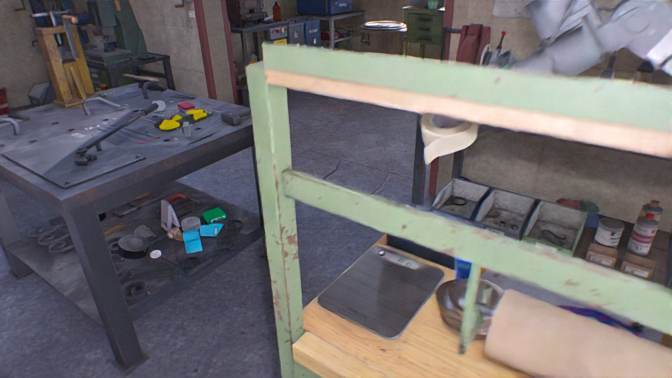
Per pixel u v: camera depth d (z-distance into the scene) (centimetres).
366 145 384.9
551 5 58.0
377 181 323.2
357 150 375.5
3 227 221.9
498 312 52.6
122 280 195.6
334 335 75.4
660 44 53.8
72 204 141.0
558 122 35.2
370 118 448.3
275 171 59.1
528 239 209.8
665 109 30.7
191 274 199.9
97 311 180.7
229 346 189.0
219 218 241.2
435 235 48.6
